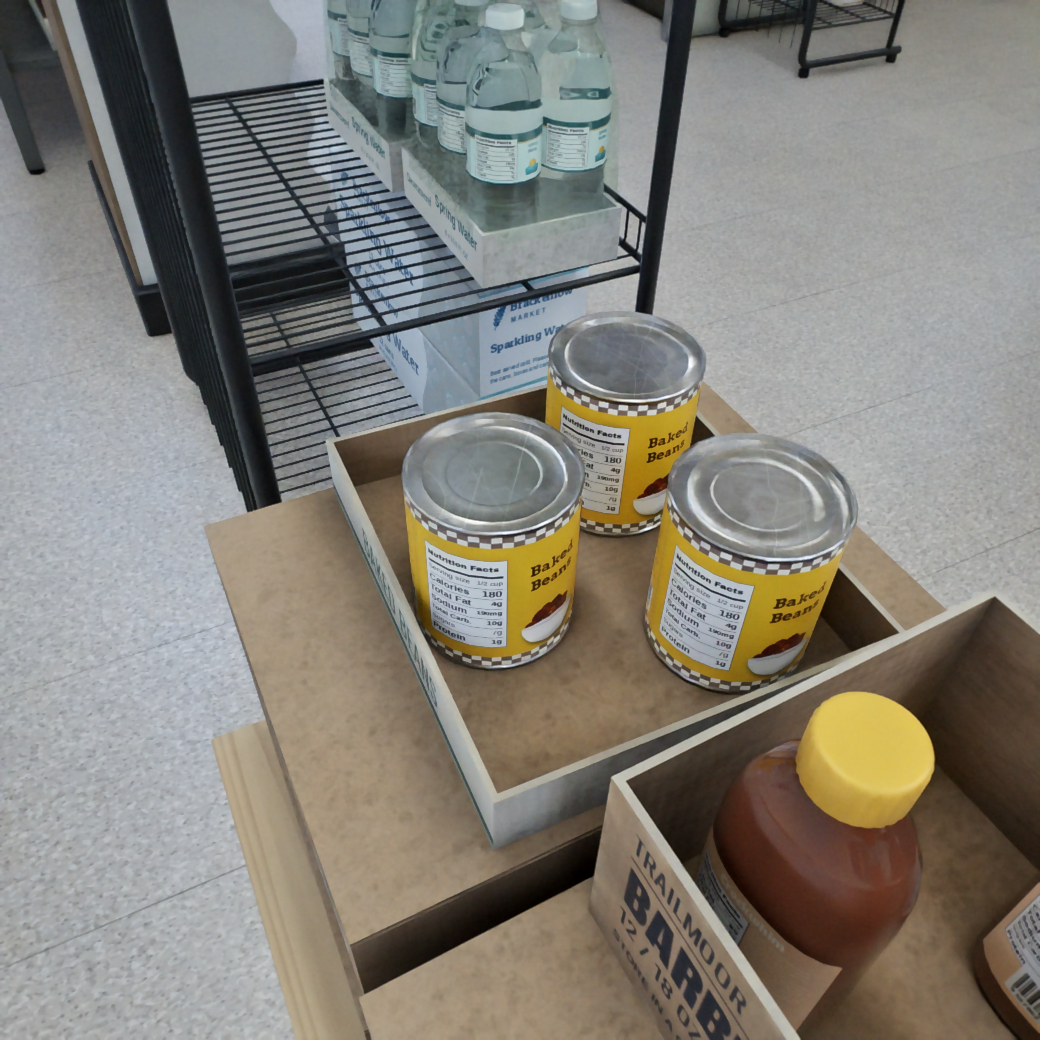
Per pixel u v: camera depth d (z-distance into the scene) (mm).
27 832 895
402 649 569
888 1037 413
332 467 642
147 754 958
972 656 462
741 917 361
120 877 864
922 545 1200
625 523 627
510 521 479
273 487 786
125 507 1223
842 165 2052
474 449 522
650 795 386
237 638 1069
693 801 417
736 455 522
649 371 580
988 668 455
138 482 1259
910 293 1658
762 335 1550
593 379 572
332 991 671
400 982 429
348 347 1442
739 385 1446
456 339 975
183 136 570
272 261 1530
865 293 1655
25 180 1921
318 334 1528
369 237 865
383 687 548
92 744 966
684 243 1777
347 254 841
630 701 539
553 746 517
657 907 365
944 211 1897
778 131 2185
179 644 1062
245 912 843
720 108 2283
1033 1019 396
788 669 542
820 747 292
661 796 393
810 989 353
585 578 608
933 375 1476
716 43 2641
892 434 1365
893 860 314
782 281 1680
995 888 463
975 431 1374
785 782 335
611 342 602
